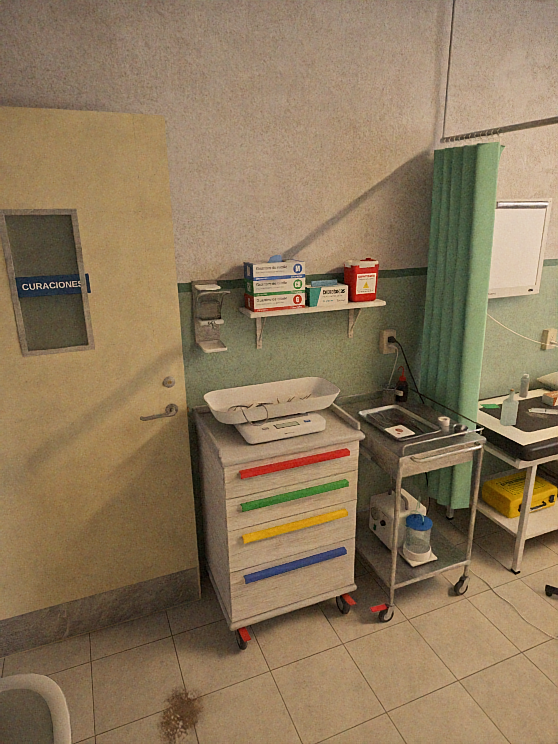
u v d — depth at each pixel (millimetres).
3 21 1638
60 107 1764
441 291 2402
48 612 2117
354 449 2063
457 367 2383
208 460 2088
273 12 1944
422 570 2305
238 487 1898
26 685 1057
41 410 1876
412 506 2444
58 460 1954
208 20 1866
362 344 2539
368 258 2313
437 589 2464
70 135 1665
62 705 1013
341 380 2552
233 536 1952
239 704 1903
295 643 2167
